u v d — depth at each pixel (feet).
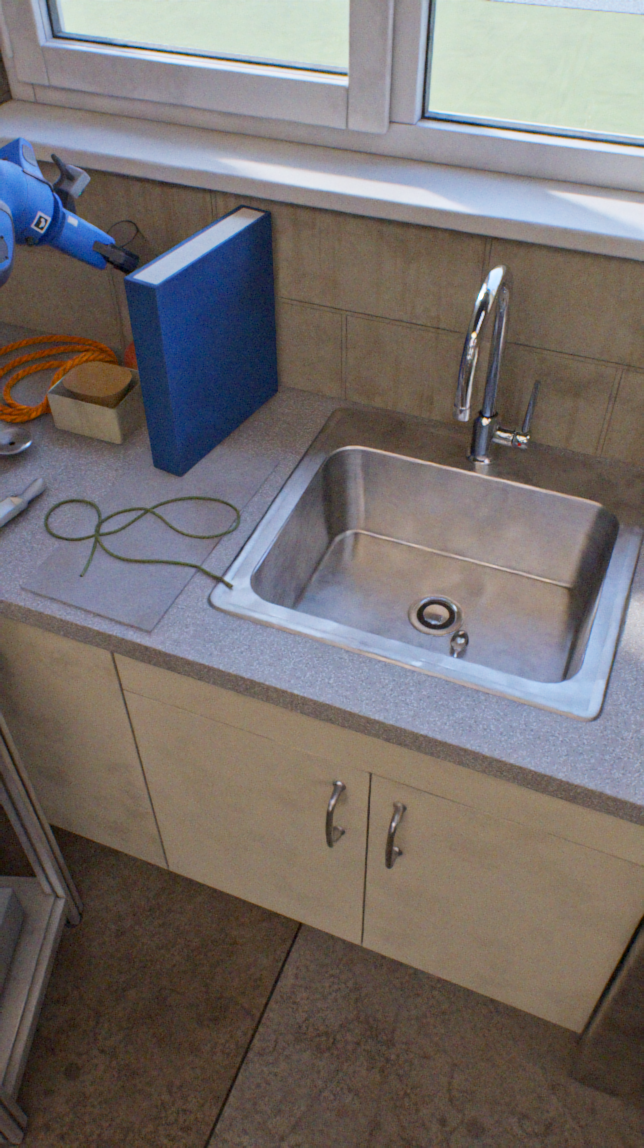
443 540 5.093
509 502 4.771
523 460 4.823
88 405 4.835
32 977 5.446
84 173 4.061
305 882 5.234
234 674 3.838
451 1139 5.257
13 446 4.845
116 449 4.924
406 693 3.758
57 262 5.378
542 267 4.295
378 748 4.038
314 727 4.120
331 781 4.379
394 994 5.816
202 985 5.863
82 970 5.936
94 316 5.548
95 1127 5.312
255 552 4.342
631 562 4.271
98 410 4.831
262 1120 5.329
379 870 4.796
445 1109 5.363
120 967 5.947
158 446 4.652
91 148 4.708
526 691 3.751
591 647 3.915
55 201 4.005
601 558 4.657
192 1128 5.304
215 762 4.689
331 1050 5.589
